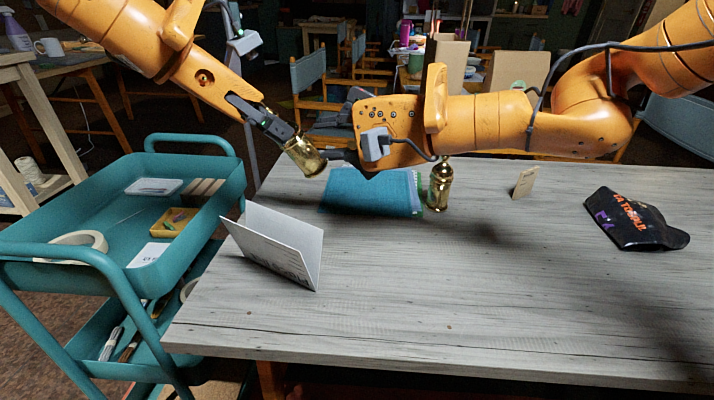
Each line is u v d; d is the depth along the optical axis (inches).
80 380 25.99
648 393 42.47
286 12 217.94
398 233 23.62
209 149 103.97
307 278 17.96
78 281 19.98
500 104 14.23
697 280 20.29
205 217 24.95
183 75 13.88
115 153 99.98
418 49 94.15
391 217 25.28
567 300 18.73
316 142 66.90
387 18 227.20
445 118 14.71
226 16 35.54
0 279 19.96
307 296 18.56
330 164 32.81
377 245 22.44
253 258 20.48
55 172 89.04
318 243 17.76
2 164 55.35
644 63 10.93
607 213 24.58
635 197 28.64
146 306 33.50
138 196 30.72
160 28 12.76
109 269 18.01
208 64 14.14
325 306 18.00
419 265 20.88
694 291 19.52
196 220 23.71
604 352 16.02
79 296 53.74
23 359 44.52
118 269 18.41
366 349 15.88
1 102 124.46
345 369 44.30
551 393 42.21
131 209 28.90
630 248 22.51
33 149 90.12
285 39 219.67
